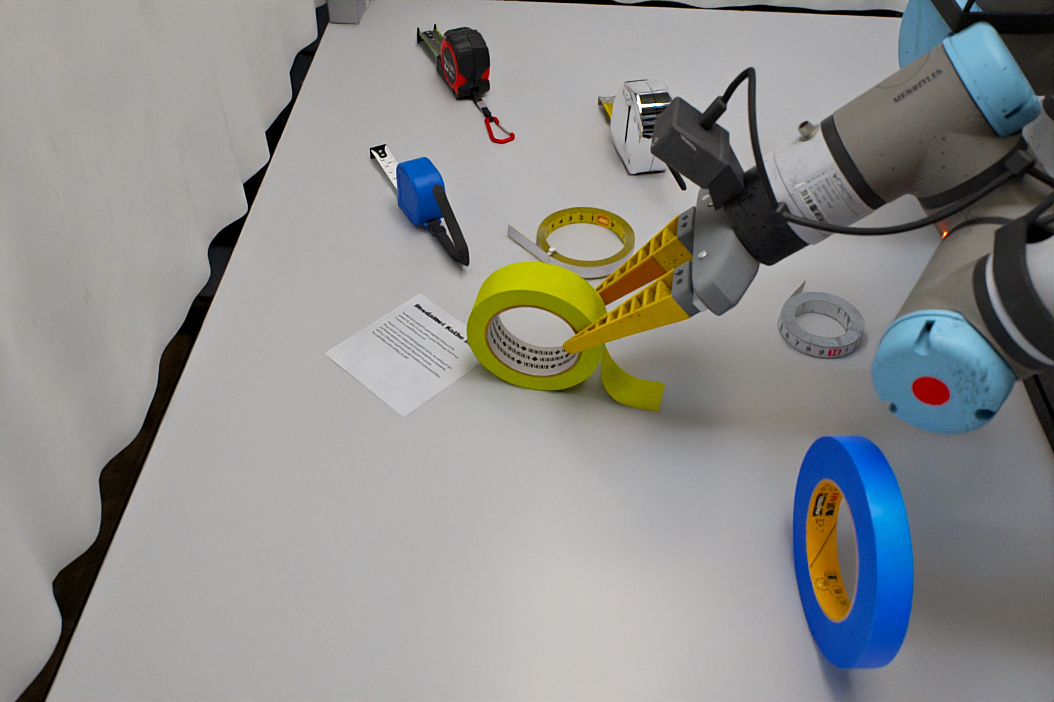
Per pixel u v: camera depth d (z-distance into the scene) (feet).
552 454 2.246
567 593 1.991
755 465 2.228
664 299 1.980
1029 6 2.182
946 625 1.947
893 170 1.767
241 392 2.374
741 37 3.665
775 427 2.309
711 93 3.378
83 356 2.010
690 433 2.294
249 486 2.175
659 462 2.232
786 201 1.861
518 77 3.445
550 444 2.267
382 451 2.248
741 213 1.918
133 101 2.119
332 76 3.440
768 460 2.238
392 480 2.189
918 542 2.085
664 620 1.949
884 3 3.823
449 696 1.834
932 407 1.572
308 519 2.113
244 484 2.178
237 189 2.806
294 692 1.837
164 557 2.043
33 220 1.757
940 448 2.268
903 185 1.794
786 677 1.866
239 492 2.163
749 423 2.317
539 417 2.325
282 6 3.345
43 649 1.854
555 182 3.000
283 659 1.884
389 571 2.024
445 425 2.305
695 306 1.968
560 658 1.890
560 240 2.800
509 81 3.425
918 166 1.756
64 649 4.536
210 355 2.462
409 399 2.360
